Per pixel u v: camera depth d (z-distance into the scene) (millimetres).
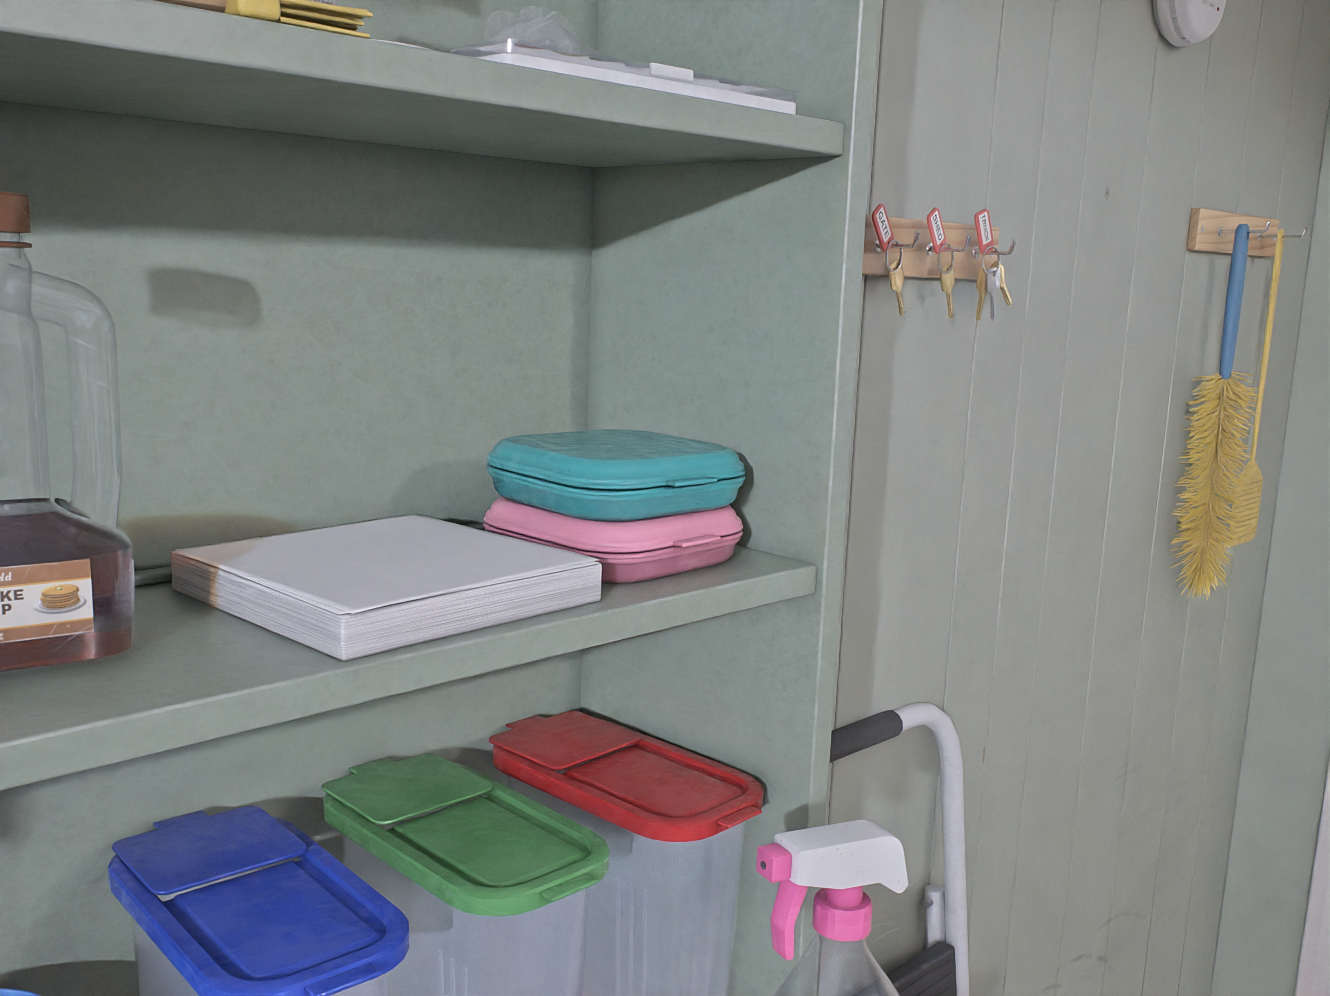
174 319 702
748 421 817
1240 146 1728
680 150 744
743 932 871
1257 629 2090
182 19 460
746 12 781
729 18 791
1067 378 1488
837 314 755
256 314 736
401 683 577
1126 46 1459
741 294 809
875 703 1310
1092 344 1519
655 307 867
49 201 646
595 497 704
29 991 706
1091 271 1487
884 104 1157
